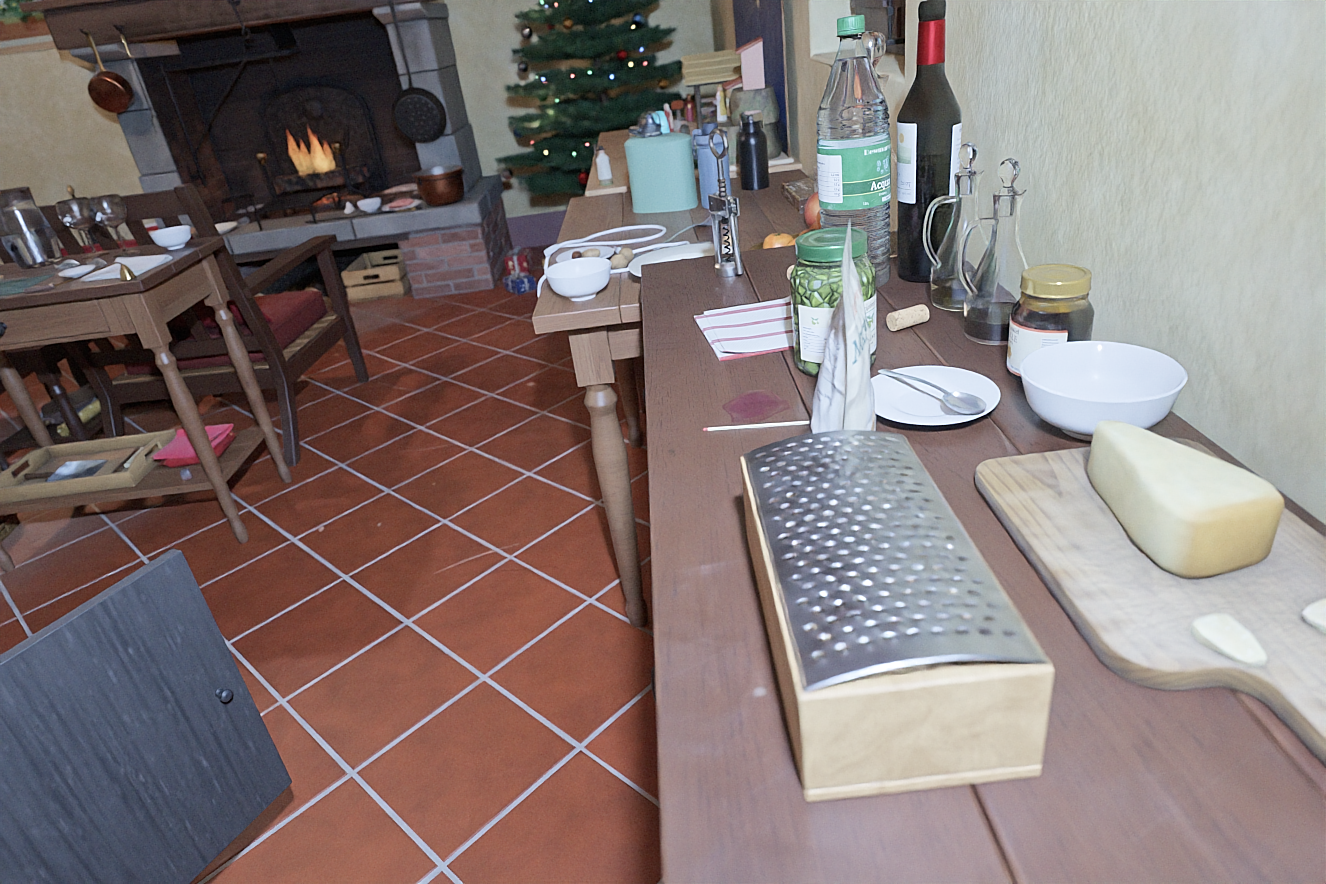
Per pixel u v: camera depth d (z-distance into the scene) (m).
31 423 2.517
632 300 1.431
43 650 0.970
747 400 0.812
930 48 0.942
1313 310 0.559
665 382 0.876
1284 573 0.483
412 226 4.173
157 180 4.326
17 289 2.027
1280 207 0.578
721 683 0.481
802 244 0.790
